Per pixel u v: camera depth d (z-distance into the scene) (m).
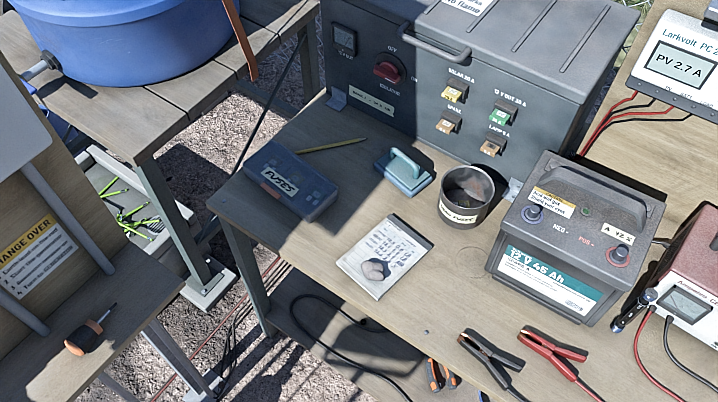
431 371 1.426
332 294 1.578
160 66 1.272
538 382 0.893
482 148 1.016
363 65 1.116
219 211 1.084
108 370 1.629
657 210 0.874
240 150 2.101
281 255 1.039
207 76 1.327
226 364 1.637
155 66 1.266
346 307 1.555
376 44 1.051
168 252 1.640
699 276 0.849
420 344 0.930
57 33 1.181
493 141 1.019
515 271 0.947
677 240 0.954
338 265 1.009
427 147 1.172
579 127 1.121
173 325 1.707
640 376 0.897
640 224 0.838
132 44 1.202
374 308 0.967
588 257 0.827
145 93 1.296
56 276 0.852
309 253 1.029
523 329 0.928
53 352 0.846
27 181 0.724
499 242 0.914
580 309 0.918
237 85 1.985
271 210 1.084
